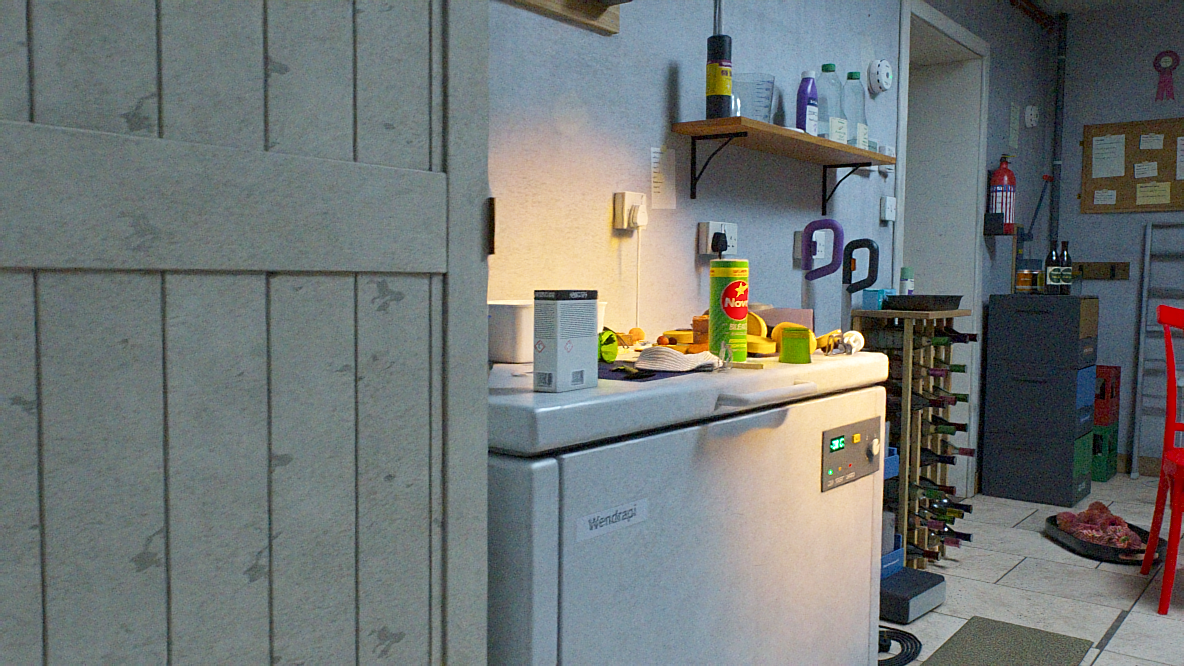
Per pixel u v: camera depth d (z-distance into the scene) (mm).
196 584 783
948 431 3199
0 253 656
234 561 809
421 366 961
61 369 694
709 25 2534
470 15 985
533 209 2030
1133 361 4992
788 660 1641
